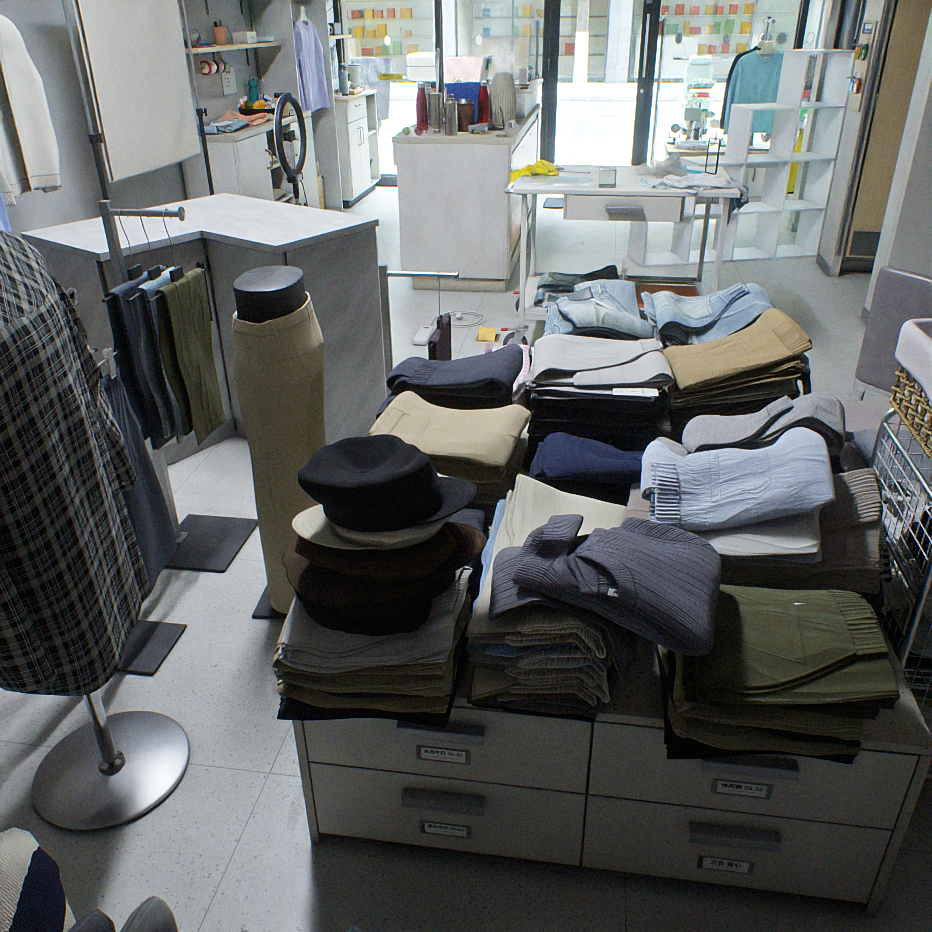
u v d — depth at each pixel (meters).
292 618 1.434
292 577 1.387
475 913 1.594
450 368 2.180
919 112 3.997
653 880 1.651
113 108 3.801
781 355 2.056
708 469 1.613
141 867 1.688
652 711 1.443
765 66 6.913
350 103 7.080
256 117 5.354
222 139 4.932
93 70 3.642
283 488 2.154
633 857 1.606
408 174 4.869
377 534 1.315
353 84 7.388
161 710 2.070
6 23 3.026
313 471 1.332
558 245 6.161
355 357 3.226
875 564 1.488
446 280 5.160
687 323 2.389
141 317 2.241
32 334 1.369
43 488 1.401
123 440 1.942
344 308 3.102
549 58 7.569
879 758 1.395
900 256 4.269
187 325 2.338
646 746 1.463
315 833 1.720
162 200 4.876
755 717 1.332
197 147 4.623
